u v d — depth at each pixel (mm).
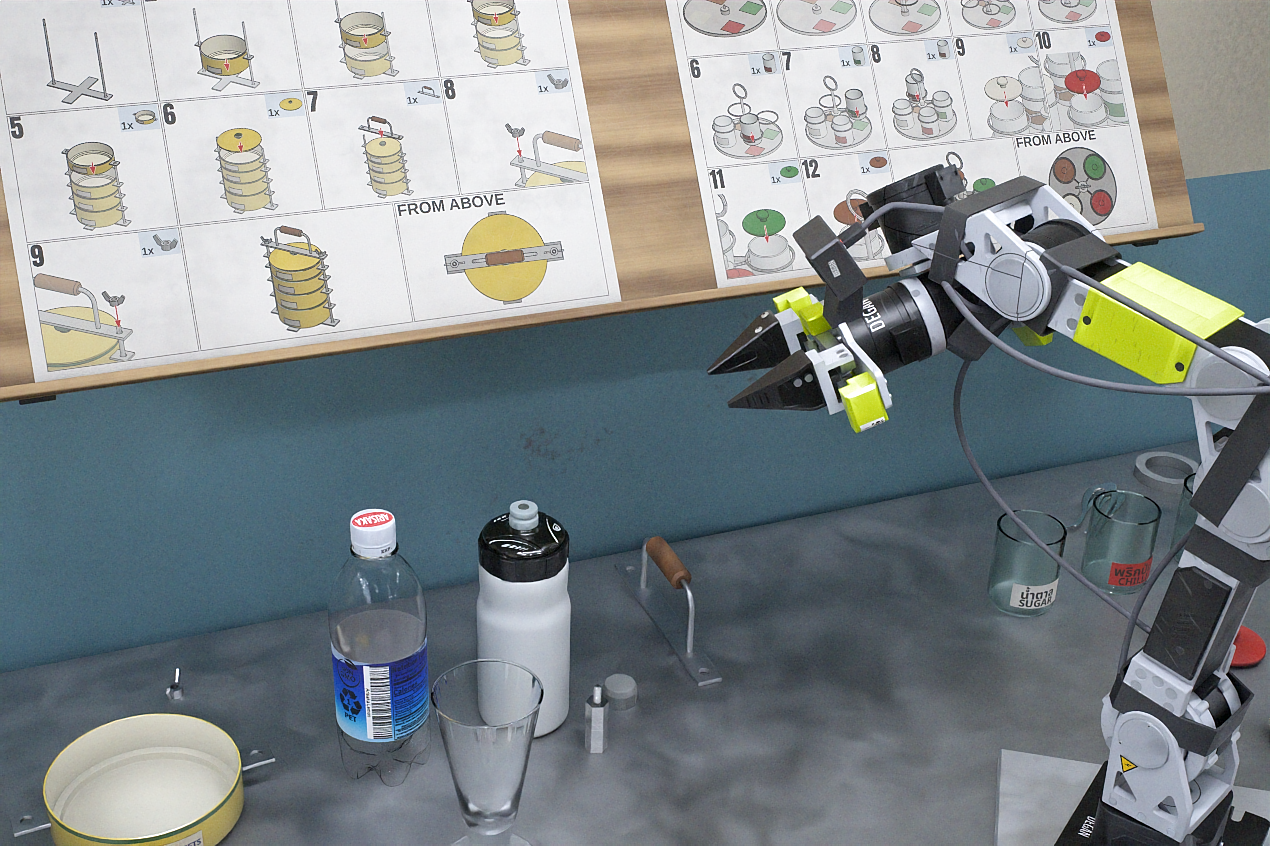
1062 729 1324
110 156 1104
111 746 1238
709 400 1527
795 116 1287
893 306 1101
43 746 1264
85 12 1107
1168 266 1678
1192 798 1121
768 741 1299
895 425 1630
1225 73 1592
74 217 1092
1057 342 1665
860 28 1315
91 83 1104
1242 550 1000
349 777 1245
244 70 1141
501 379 1429
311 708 1317
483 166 1195
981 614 1467
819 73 1298
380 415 1399
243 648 1386
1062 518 1621
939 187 1088
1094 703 1356
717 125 1263
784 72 1287
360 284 1155
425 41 1188
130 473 1333
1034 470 1735
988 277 1050
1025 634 1442
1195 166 1631
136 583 1380
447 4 1196
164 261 1110
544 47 1220
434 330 1159
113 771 1238
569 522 1528
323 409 1375
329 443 1392
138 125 1112
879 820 1221
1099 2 1399
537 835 1195
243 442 1360
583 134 1224
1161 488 1673
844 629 1440
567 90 1223
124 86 1111
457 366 1407
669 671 1377
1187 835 1092
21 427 1279
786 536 1575
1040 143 1364
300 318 1139
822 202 1288
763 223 1269
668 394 1506
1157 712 1072
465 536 1489
